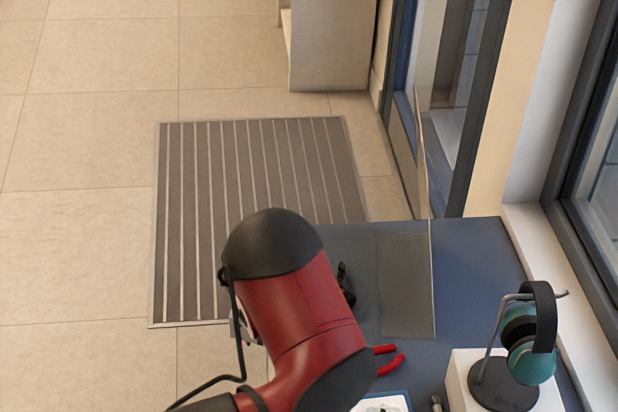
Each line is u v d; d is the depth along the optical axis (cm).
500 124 186.2
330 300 71.2
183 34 360.4
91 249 257.8
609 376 152.2
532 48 165.7
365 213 275.6
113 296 243.4
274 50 353.4
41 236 261.3
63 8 373.4
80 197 276.2
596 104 164.5
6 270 249.5
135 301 242.3
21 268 250.4
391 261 175.3
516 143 176.9
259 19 373.4
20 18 364.9
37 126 305.1
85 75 332.4
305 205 277.5
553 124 174.2
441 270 173.9
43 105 315.4
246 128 309.2
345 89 332.0
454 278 172.3
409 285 170.2
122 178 284.6
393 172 293.3
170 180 284.4
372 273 172.4
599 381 151.2
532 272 171.8
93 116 311.4
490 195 195.3
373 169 294.2
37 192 277.1
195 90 327.6
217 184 283.8
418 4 290.4
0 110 311.8
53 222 266.4
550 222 182.8
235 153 297.4
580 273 168.8
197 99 322.9
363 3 306.5
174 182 283.7
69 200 274.8
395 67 290.7
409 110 282.2
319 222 271.3
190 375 223.1
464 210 216.3
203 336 233.4
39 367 223.0
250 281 72.2
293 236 72.3
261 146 301.2
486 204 198.5
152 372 223.3
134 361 225.8
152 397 217.2
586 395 148.7
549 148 178.7
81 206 272.8
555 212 179.9
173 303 241.9
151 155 294.9
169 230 265.4
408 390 150.3
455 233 182.8
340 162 296.0
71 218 268.2
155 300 242.5
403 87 289.4
